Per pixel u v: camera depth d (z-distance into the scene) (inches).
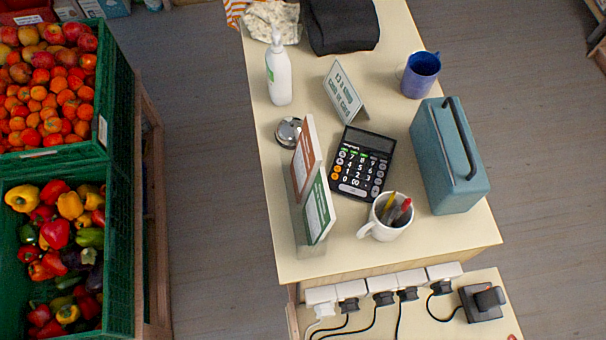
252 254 81.97
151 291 75.86
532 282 79.50
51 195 56.99
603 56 99.57
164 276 76.47
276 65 35.35
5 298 53.18
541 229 84.27
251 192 87.90
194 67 102.93
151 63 103.51
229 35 107.66
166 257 79.35
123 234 59.65
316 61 42.69
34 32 59.26
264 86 41.26
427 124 33.50
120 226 58.96
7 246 55.32
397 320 44.60
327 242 34.17
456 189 30.53
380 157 36.81
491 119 96.18
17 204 56.26
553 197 87.43
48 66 57.31
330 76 39.89
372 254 33.72
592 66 103.40
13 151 54.13
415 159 37.62
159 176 85.60
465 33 108.14
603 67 102.14
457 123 31.34
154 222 81.81
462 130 30.97
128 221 62.37
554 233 83.88
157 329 66.99
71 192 56.68
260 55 43.05
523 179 89.31
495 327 44.25
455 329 44.17
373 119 39.54
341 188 35.67
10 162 54.54
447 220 35.02
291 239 34.28
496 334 43.93
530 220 85.13
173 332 75.47
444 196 31.64
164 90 99.78
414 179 36.73
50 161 56.33
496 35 107.88
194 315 76.81
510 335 43.78
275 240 34.24
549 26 109.43
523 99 98.76
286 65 35.57
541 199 87.22
